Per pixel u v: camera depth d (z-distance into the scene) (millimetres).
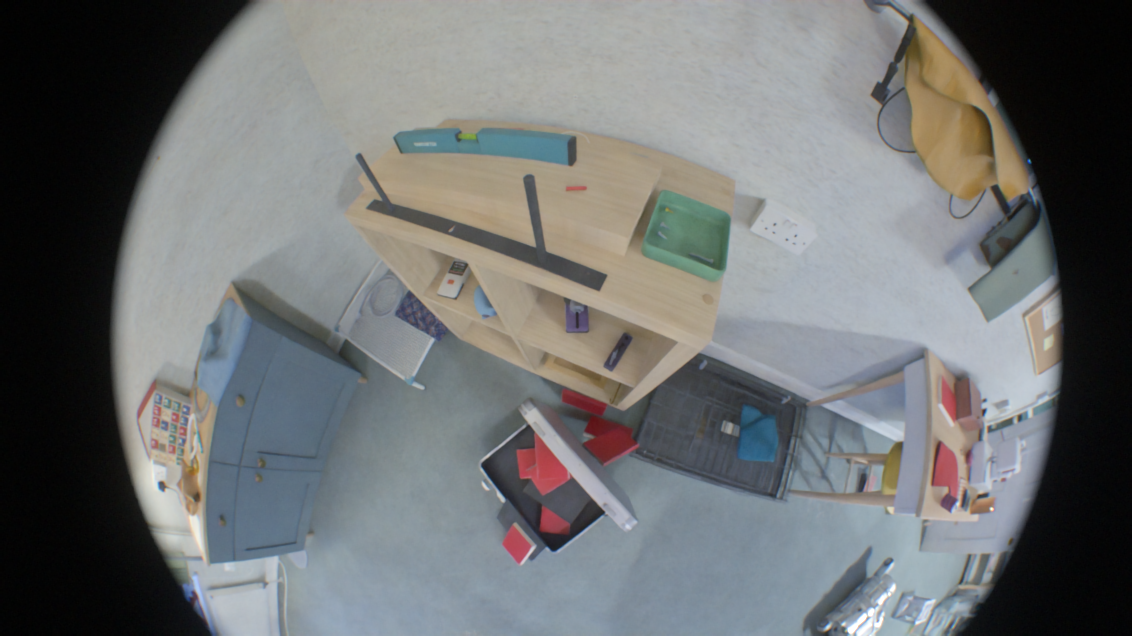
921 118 112
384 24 277
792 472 936
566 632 759
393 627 664
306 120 505
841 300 600
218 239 353
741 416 1049
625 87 407
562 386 1162
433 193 394
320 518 838
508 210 376
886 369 687
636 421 1115
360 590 720
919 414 447
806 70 219
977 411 284
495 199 365
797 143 349
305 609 541
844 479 977
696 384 1158
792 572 818
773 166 421
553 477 940
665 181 442
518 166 395
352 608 657
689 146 477
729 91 332
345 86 466
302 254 803
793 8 131
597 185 377
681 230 394
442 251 410
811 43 170
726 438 1071
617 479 1028
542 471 947
